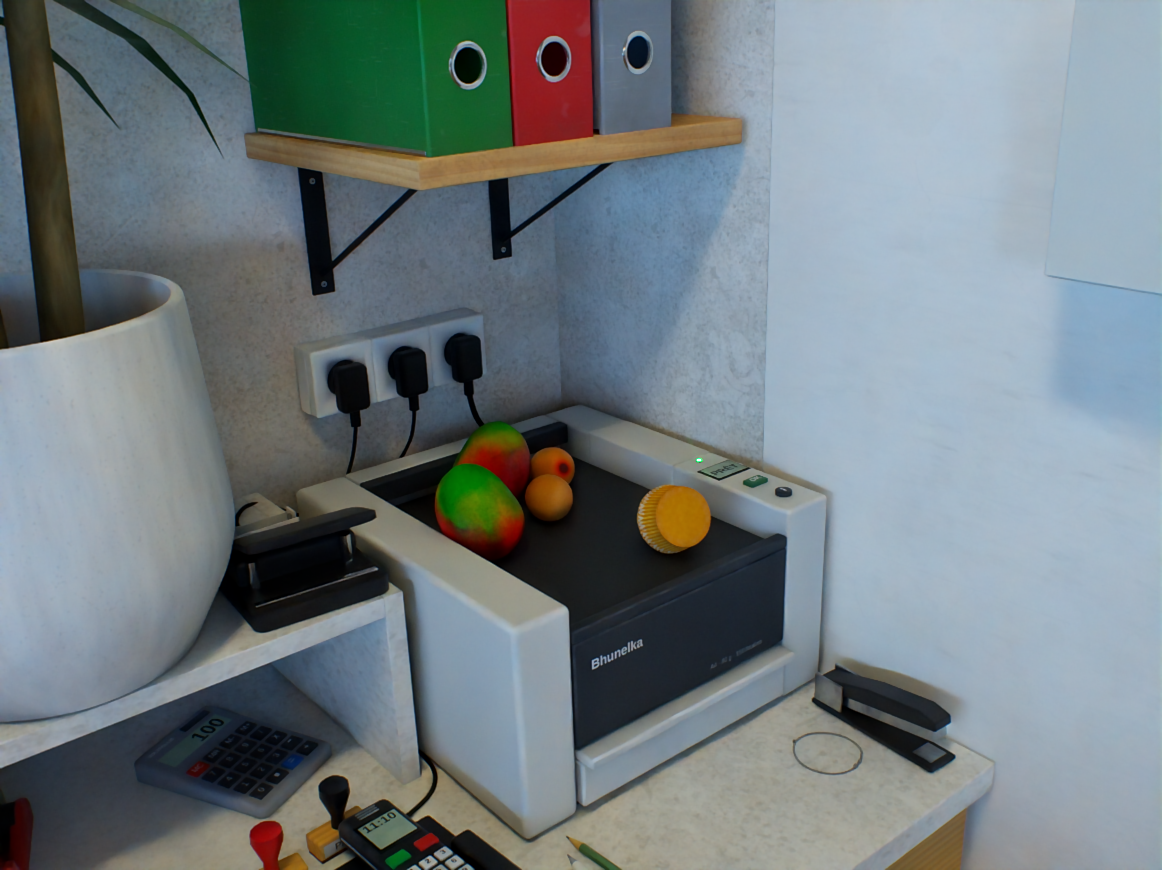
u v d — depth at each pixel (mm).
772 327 1086
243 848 937
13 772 1041
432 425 1270
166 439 769
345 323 1168
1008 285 885
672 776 1005
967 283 912
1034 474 909
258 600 909
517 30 864
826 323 1034
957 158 892
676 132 983
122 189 996
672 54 1098
